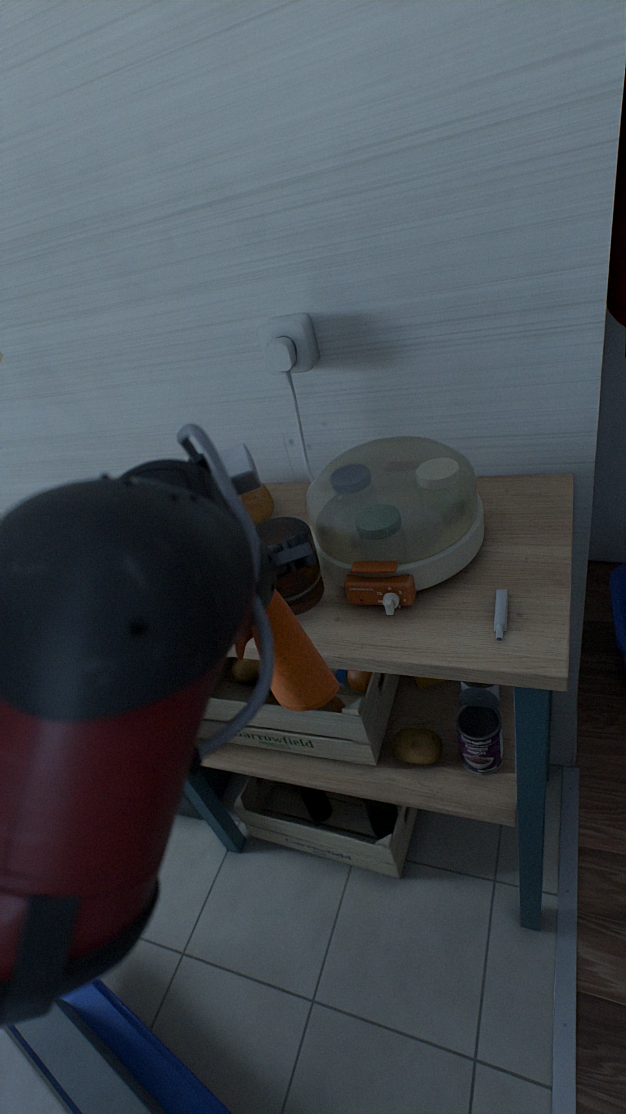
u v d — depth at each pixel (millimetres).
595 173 655
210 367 995
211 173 785
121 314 981
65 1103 450
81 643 171
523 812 882
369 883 1338
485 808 943
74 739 181
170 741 201
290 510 1022
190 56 704
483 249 742
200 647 193
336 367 921
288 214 789
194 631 189
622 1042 1025
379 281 811
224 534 224
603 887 1214
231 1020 1195
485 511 883
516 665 652
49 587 169
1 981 187
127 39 713
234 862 1456
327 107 694
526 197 691
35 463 1316
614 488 1739
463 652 685
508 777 973
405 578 734
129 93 752
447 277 779
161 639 180
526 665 649
